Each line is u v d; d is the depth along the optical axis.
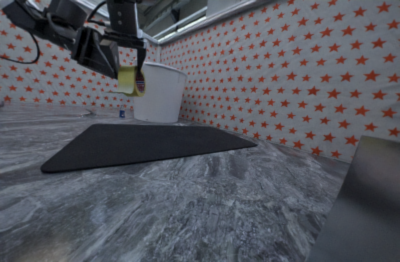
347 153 0.345
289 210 0.136
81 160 0.171
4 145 0.173
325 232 0.057
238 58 0.582
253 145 0.393
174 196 0.138
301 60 0.417
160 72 0.512
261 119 0.519
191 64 0.813
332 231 0.054
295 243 0.097
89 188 0.128
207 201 0.137
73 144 0.215
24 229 0.076
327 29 0.364
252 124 0.541
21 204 0.093
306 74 0.411
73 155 0.180
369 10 0.294
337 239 0.050
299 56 0.420
